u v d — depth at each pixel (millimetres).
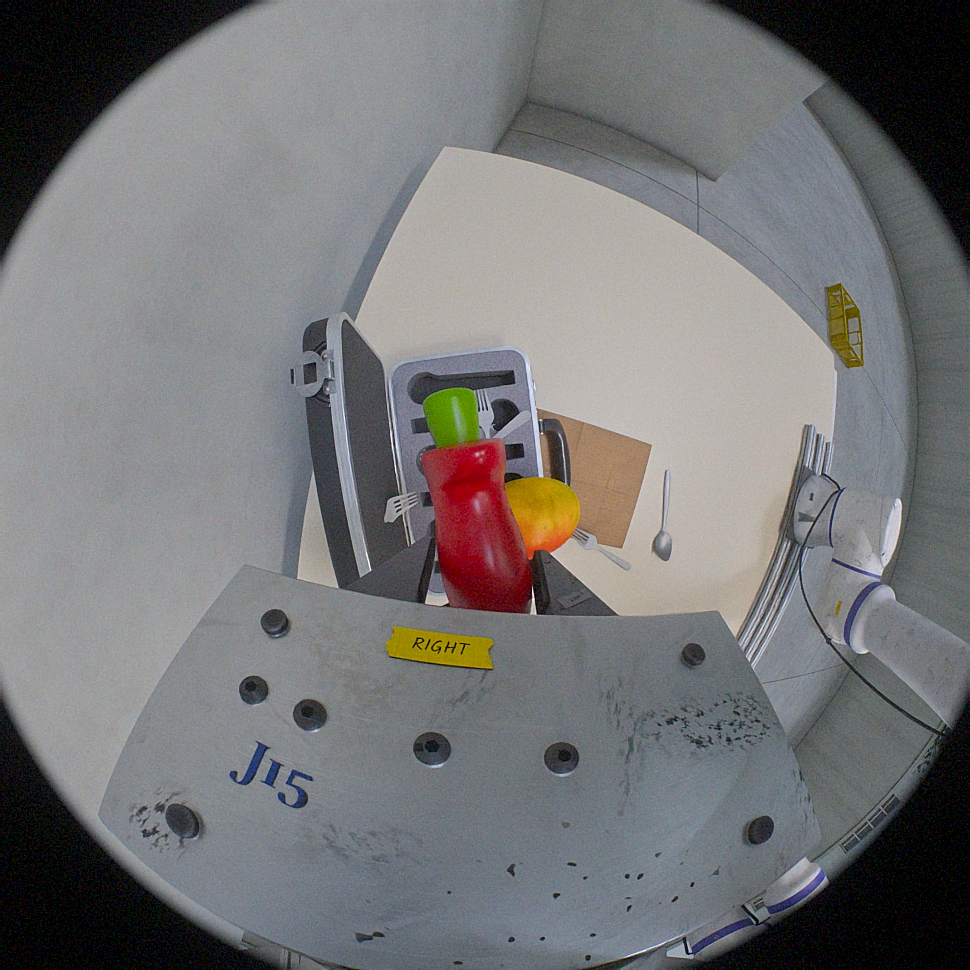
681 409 539
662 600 589
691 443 548
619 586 579
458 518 104
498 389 472
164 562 289
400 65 221
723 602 600
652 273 502
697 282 505
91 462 149
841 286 1017
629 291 507
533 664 54
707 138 769
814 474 530
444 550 107
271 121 151
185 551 336
